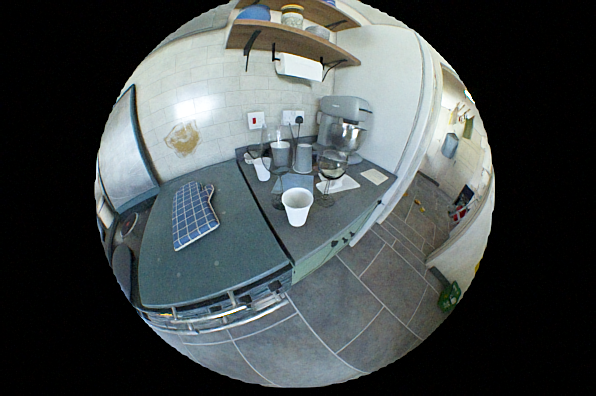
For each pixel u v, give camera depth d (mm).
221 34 180
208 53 225
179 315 113
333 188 407
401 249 1005
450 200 1668
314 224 300
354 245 1122
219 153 545
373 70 386
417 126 354
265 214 323
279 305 245
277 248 239
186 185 362
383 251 1026
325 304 691
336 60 424
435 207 1510
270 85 477
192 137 419
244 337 431
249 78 405
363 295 709
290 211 249
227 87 382
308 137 797
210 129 453
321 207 347
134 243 168
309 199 273
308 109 676
